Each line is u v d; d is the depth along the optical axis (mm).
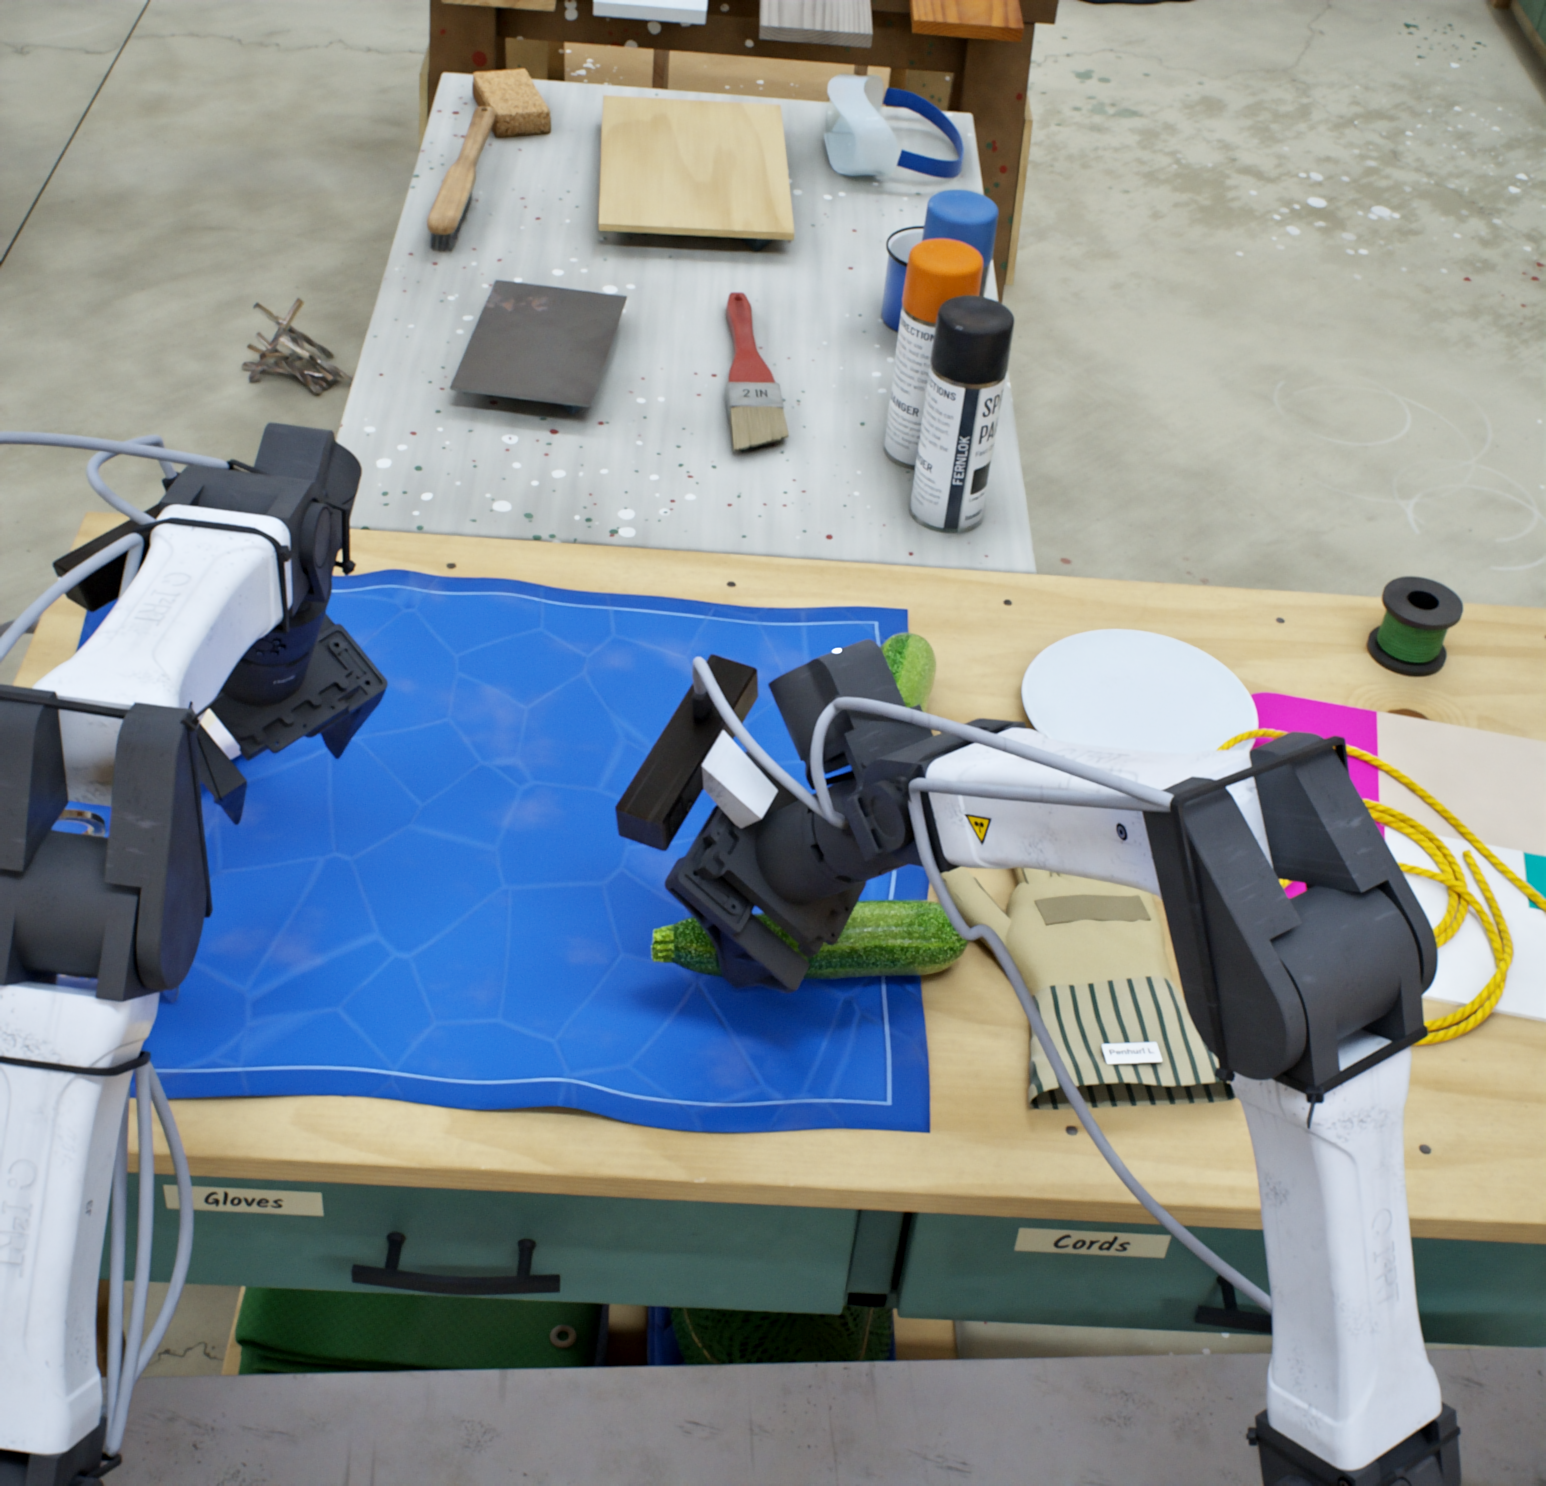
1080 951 1353
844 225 2312
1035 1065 1293
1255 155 4273
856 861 1174
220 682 1033
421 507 1865
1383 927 908
